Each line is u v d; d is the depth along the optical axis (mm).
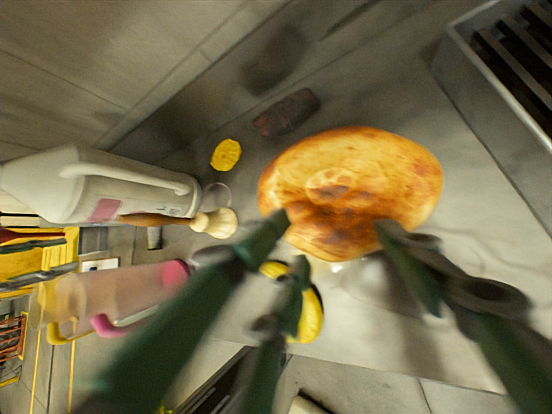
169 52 250
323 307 235
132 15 207
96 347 2464
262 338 74
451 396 779
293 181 242
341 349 219
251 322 83
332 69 271
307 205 229
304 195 242
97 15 203
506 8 153
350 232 192
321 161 223
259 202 250
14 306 5400
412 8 218
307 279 121
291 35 229
